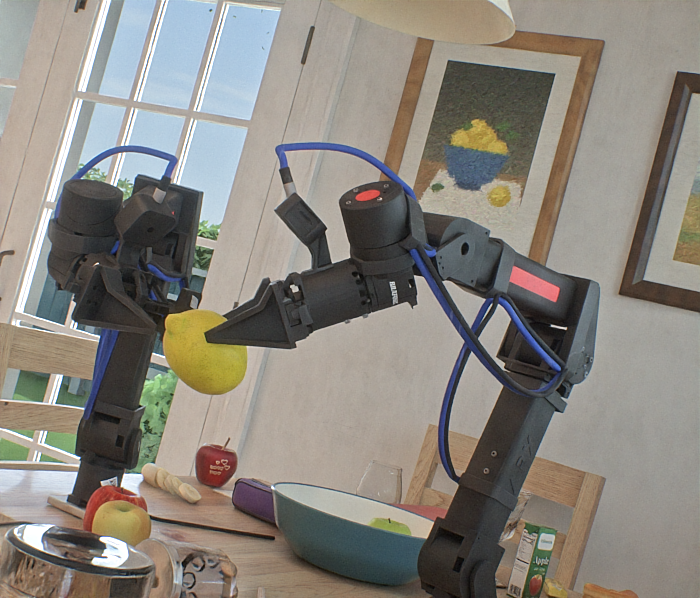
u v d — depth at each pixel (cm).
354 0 173.2
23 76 342.5
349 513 183.7
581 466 247.2
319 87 290.9
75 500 156.0
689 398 239.1
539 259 256.6
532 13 269.2
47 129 334.7
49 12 341.7
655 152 250.6
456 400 262.8
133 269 117.6
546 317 130.5
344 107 288.9
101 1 333.7
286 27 301.4
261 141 299.3
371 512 184.1
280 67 300.3
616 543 241.3
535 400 128.4
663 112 251.1
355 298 108.6
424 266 107.6
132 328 110.2
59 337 216.8
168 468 296.7
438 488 261.4
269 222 293.9
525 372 130.0
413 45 282.5
